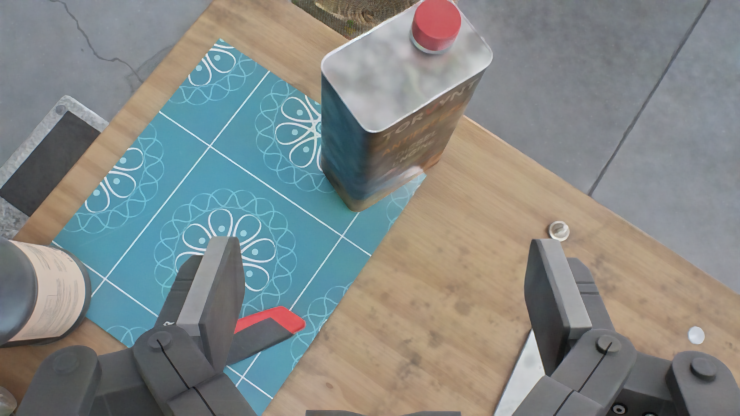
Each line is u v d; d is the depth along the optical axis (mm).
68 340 559
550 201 608
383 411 559
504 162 614
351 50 420
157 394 125
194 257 171
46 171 1446
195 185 591
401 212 599
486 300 585
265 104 612
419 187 605
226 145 601
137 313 564
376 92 413
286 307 571
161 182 590
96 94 1549
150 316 564
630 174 1570
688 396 125
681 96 1623
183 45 624
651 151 1586
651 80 1628
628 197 1557
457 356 572
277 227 586
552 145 1577
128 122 605
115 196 585
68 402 124
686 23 1669
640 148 1586
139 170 592
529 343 572
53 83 1550
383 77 417
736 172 1585
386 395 562
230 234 583
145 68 1570
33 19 1583
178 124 603
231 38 628
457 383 567
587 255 598
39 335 509
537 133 1582
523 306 585
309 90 621
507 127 1582
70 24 1585
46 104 1538
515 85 1607
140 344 137
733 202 1568
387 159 479
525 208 605
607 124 1596
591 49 1639
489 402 565
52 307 501
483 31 1635
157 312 565
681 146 1593
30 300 465
